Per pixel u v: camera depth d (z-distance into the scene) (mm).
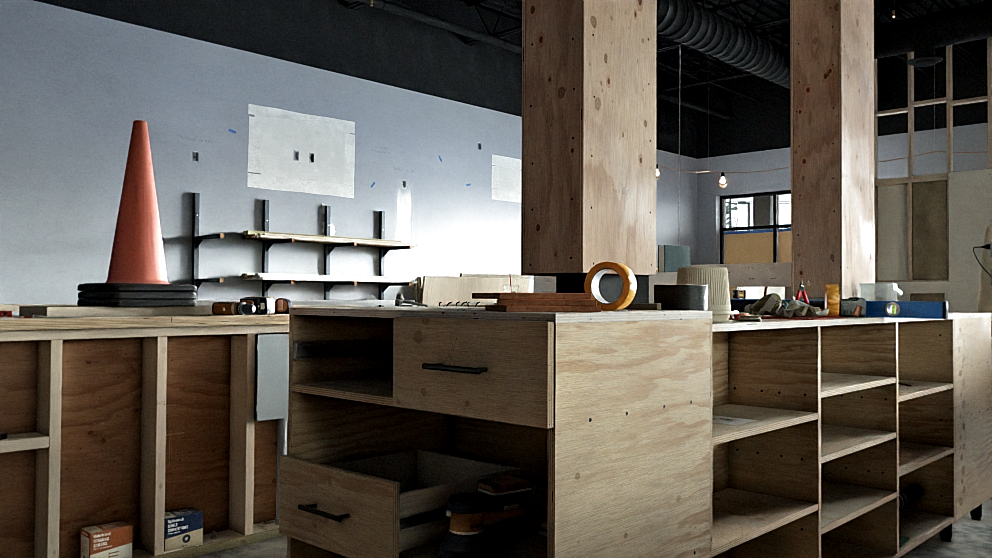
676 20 7982
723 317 2300
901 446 3499
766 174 12917
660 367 1773
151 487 3193
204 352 3463
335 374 2220
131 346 3246
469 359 1649
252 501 3462
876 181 9752
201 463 3448
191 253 7418
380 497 1823
